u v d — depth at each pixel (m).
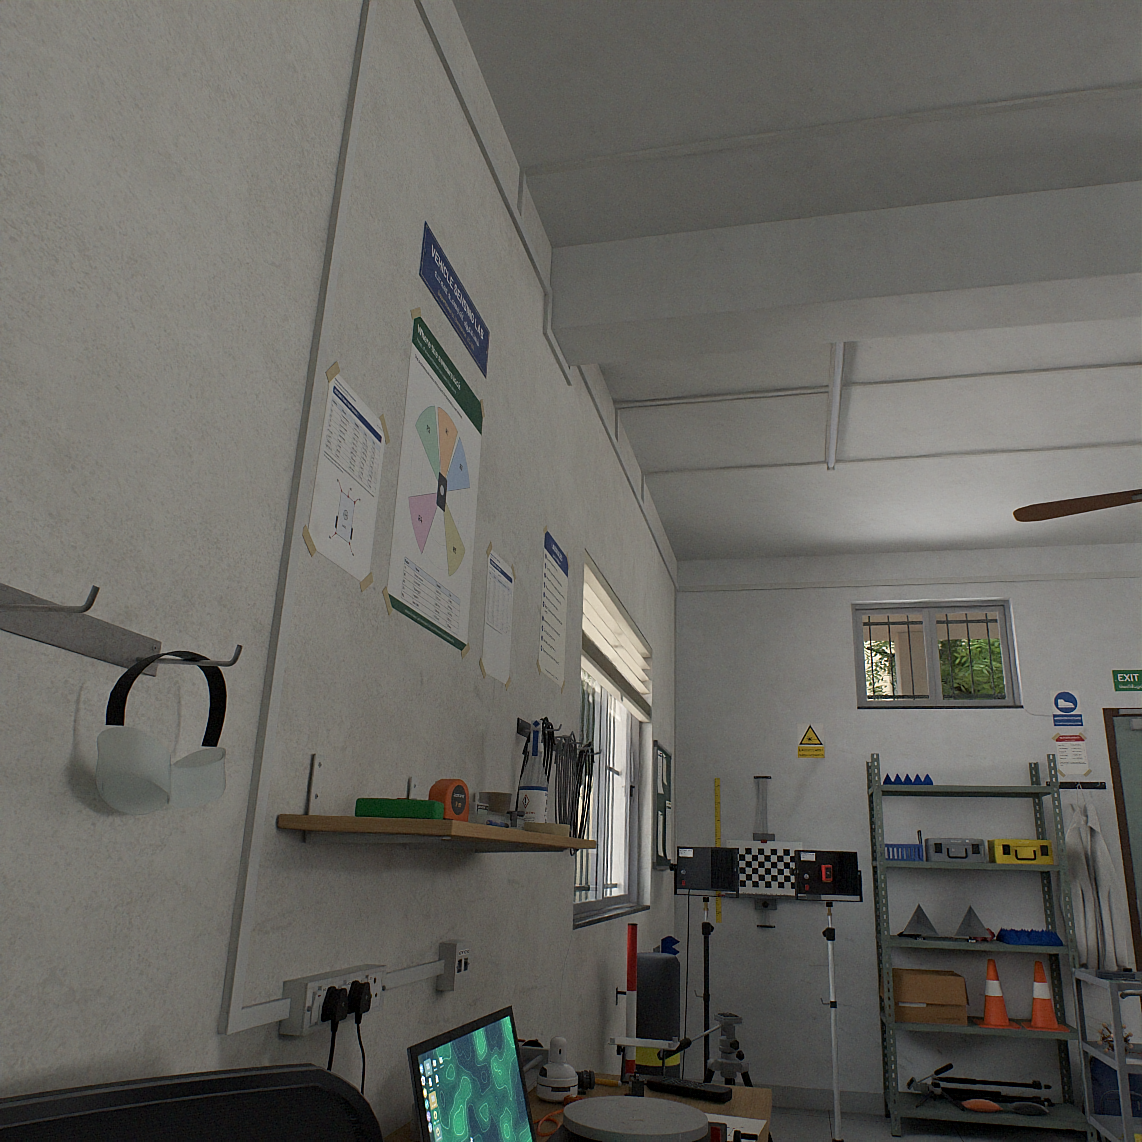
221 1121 0.805
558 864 2.680
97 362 0.940
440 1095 1.012
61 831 0.868
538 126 2.415
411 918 1.651
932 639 5.394
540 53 2.191
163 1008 0.996
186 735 1.058
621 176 2.582
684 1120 1.353
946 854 4.630
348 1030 1.403
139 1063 0.954
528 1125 1.218
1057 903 4.747
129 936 0.950
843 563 5.581
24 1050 0.811
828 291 2.617
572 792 2.630
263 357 1.249
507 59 2.211
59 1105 0.720
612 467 3.779
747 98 2.297
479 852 1.962
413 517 1.733
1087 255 2.464
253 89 1.245
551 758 2.423
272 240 1.282
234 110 1.199
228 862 1.125
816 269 2.648
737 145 2.432
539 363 2.694
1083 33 2.064
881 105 2.297
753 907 5.099
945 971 4.697
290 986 1.227
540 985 2.445
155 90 1.042
